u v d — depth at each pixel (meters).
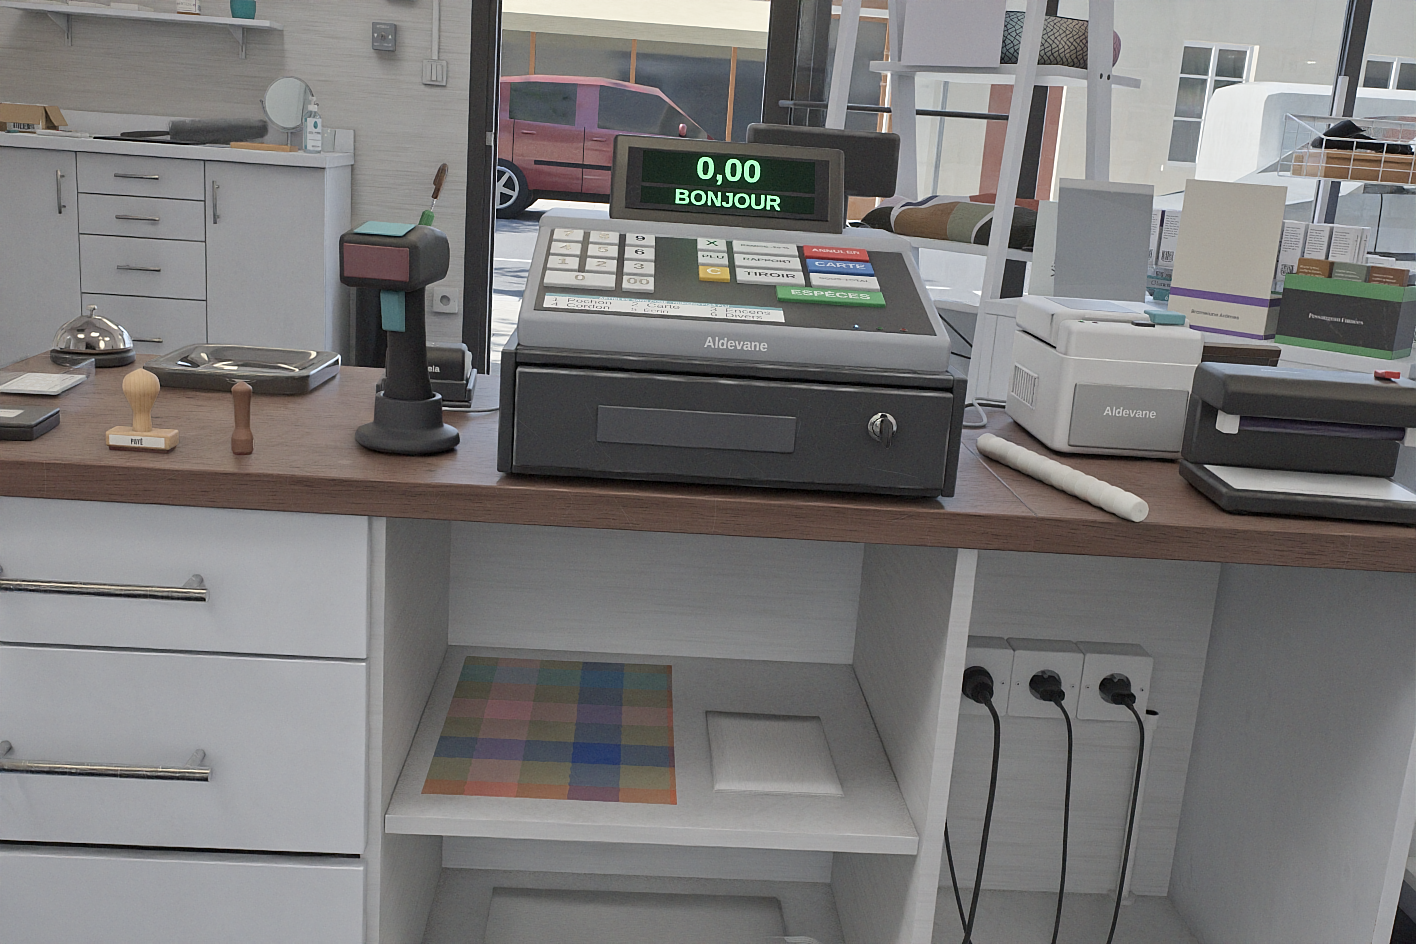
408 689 1.346
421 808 1.255
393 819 1.240
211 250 4.509
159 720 1.173
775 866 1.737
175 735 1.176
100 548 1.135
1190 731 1.717
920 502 1.165
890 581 1.472
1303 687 1.452
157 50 4.751
